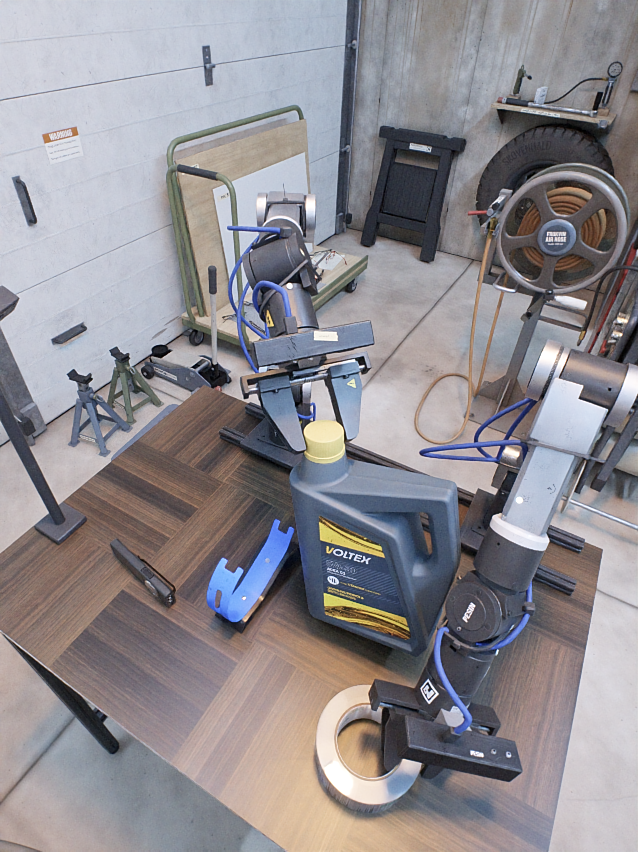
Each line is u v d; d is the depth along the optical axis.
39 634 0.703
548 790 0.581
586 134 2.759
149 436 1.006
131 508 0.872
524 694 0.661
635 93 2.658
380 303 3.124
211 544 0.823
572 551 0.830
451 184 3.434
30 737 1.322
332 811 0.562
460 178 3.381
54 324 2.058
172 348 2.699
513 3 2.705
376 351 2.729
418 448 2.184
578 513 1.940
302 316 0.559
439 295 3.225
